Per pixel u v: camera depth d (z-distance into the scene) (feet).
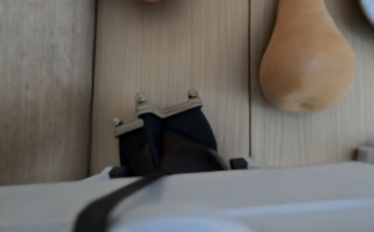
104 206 0.185
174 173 0.473
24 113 0.512
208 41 0.760
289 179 0.321
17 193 0.340
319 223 0.236
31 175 0.534
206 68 0.755
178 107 0.604
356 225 0.229
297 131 0.708
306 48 0.515
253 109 0.728
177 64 0.767
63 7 0.643
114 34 0.801
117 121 0.631
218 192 0.300
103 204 0.188
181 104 0.606
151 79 0.774
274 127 0.717
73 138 0.698
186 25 0.772
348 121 0.692
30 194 0.334
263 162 0.714
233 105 0.736
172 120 0.616
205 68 0.755
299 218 0.246
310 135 0.703
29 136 0.527
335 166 0.353
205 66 0.755
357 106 0.692
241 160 0.509
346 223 0.233
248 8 0.753
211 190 0.307
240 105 0.734
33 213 0.281
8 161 0.472
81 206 0.289
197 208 0.183
